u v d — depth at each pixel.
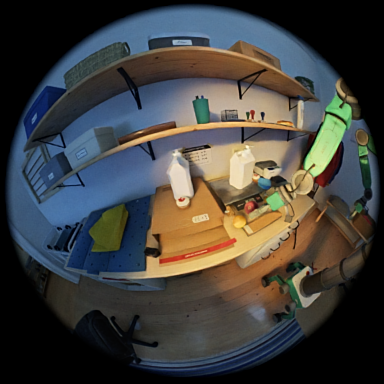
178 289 0.818
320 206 1.070
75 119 0.319
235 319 0.461
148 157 0.639
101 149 0.323
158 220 0.474
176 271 0.328
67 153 0.256
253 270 0.844
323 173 0.639
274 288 0.593
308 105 0.538
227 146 0.716
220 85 0.457
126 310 0.548
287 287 0.392
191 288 0.818
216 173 0.825
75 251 0.358
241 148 0.739
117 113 0.429
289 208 0.451
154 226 0.446
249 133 0.686
